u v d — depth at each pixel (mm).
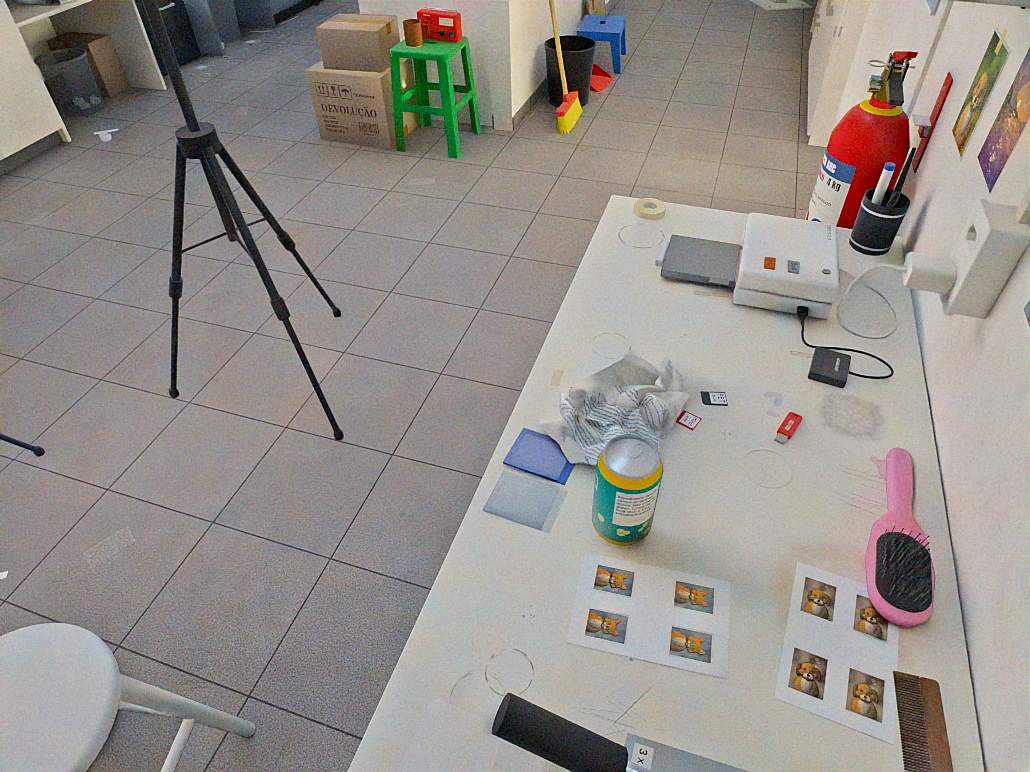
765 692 596
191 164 3145
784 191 2845
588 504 749
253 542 1624
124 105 3718
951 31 1093
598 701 594
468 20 3064
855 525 722
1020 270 682
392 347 2145
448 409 1940
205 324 2251
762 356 923
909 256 770
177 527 1659
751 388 878
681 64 4006
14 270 2519
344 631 1455
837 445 804
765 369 904
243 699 1352
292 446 1847
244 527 1656
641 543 711
